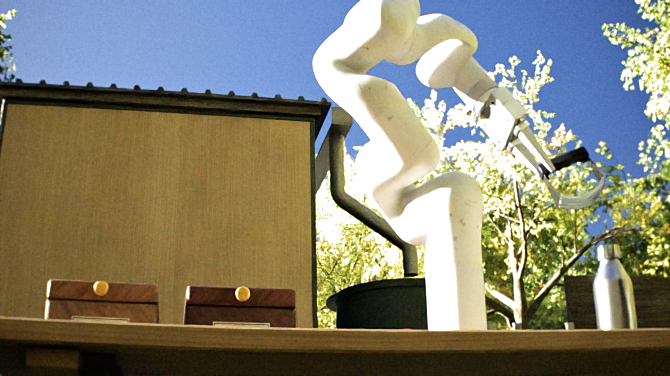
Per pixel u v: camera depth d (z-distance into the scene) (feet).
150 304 3.904
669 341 3.223
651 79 108.844
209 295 3.979
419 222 4.341
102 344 2.751
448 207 4.145
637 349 3.188
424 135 4.185
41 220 8.779
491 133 5.381
